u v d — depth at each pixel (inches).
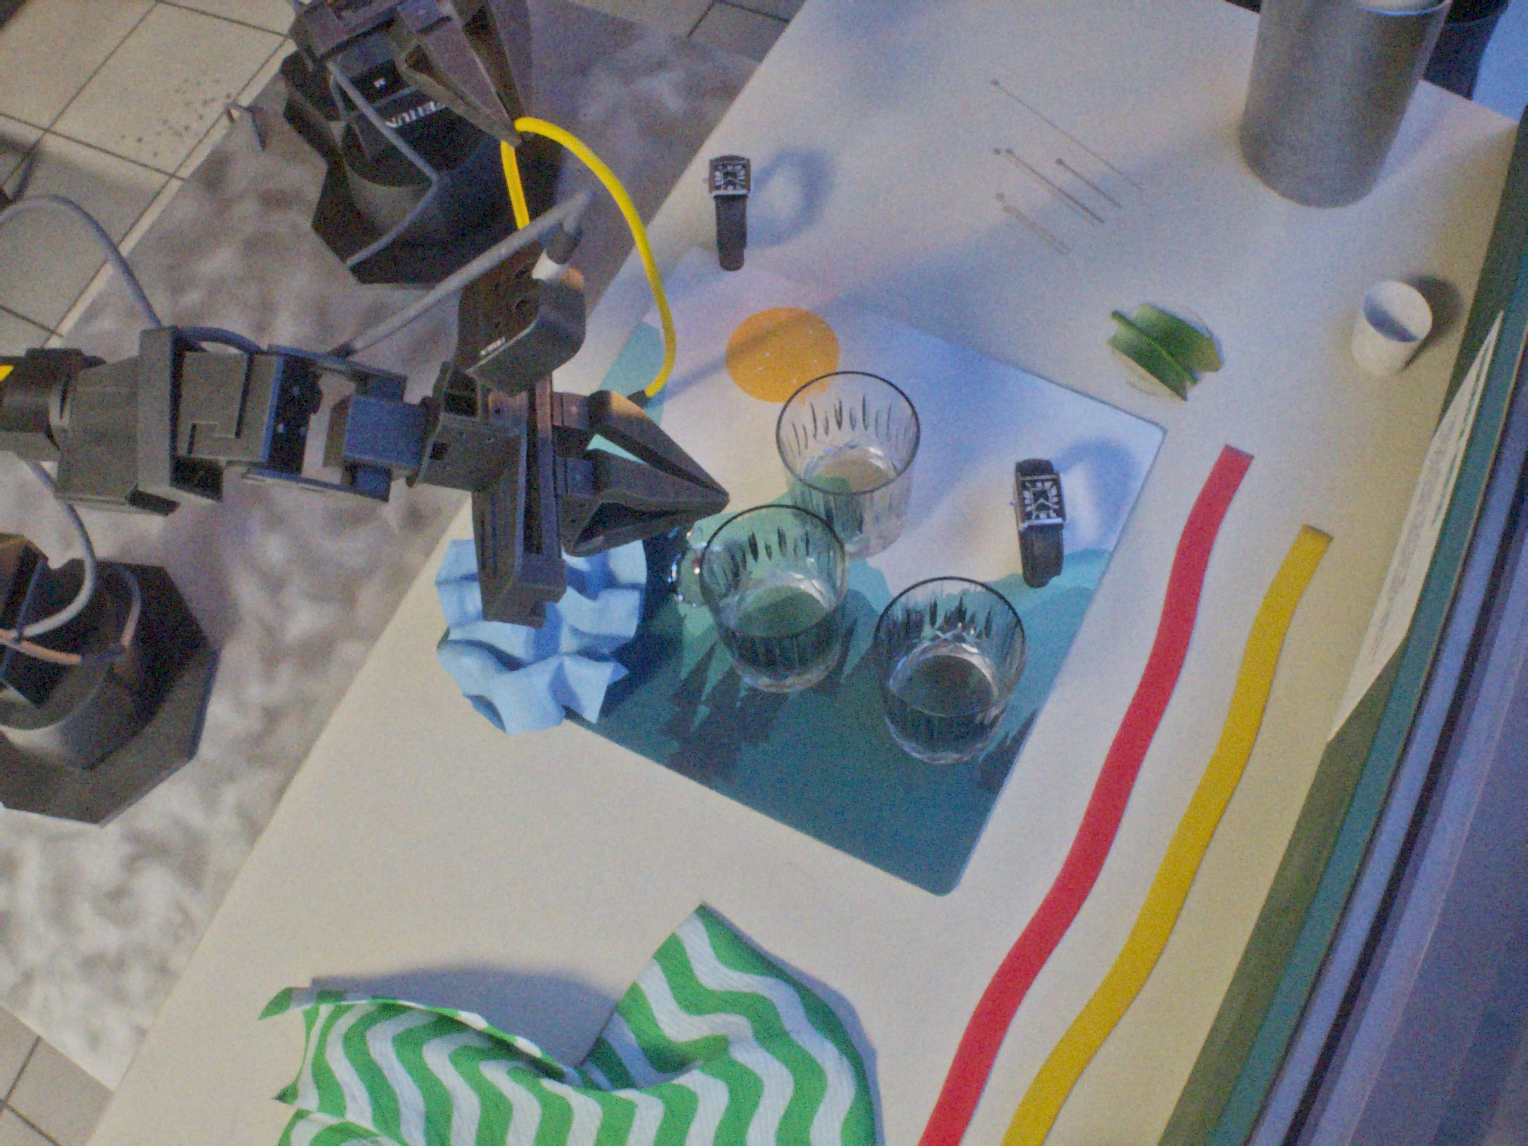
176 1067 32.77
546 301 23.58
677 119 51.35
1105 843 33.59
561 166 50.74
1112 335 38.96
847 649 35.76
